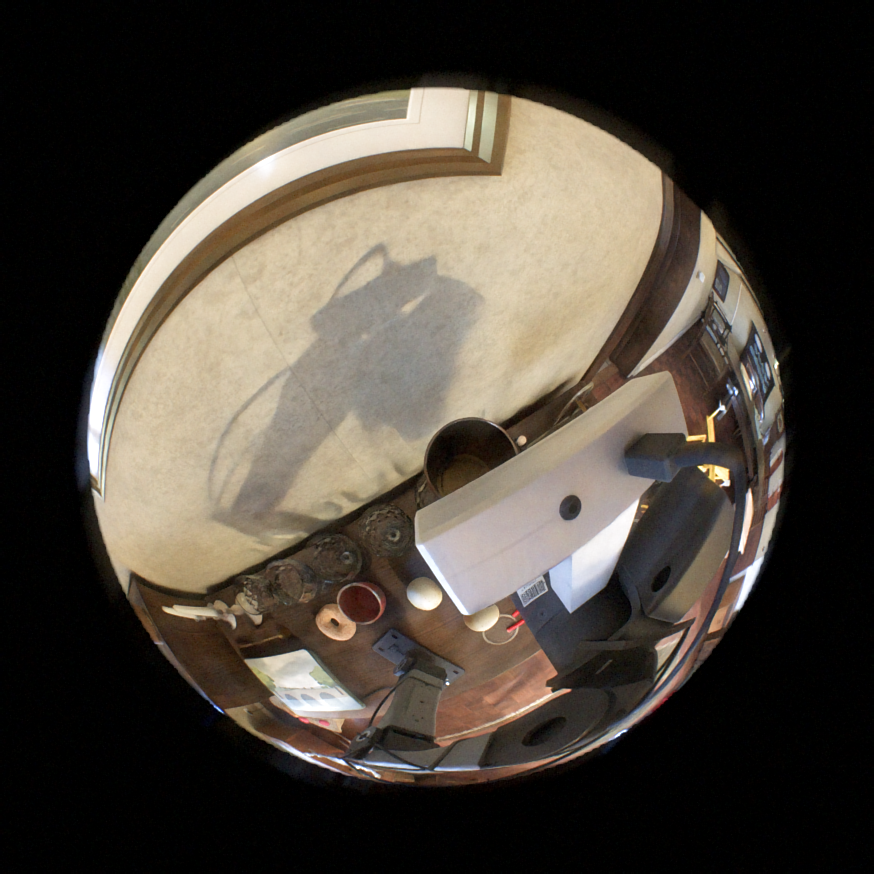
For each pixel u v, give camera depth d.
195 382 0.141
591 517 0.063
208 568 0.397
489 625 0.422
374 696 0.416
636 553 0.094
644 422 0.064
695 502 0.072
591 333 0.526
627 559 0.098
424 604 0.438
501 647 0.479
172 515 0.208
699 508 0.067
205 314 0.109
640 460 0.056
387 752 0.061
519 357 0.432
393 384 0.310
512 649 0.476
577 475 0.062
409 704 0.226
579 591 0.092
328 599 0.517
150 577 0.198
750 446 1.017
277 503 0.373
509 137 0.078
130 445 0.096
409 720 0.180
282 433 0.261
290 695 0.350
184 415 0.151
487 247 0.202
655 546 0.085
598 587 0.104
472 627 0.433
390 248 0.162
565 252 0.249
